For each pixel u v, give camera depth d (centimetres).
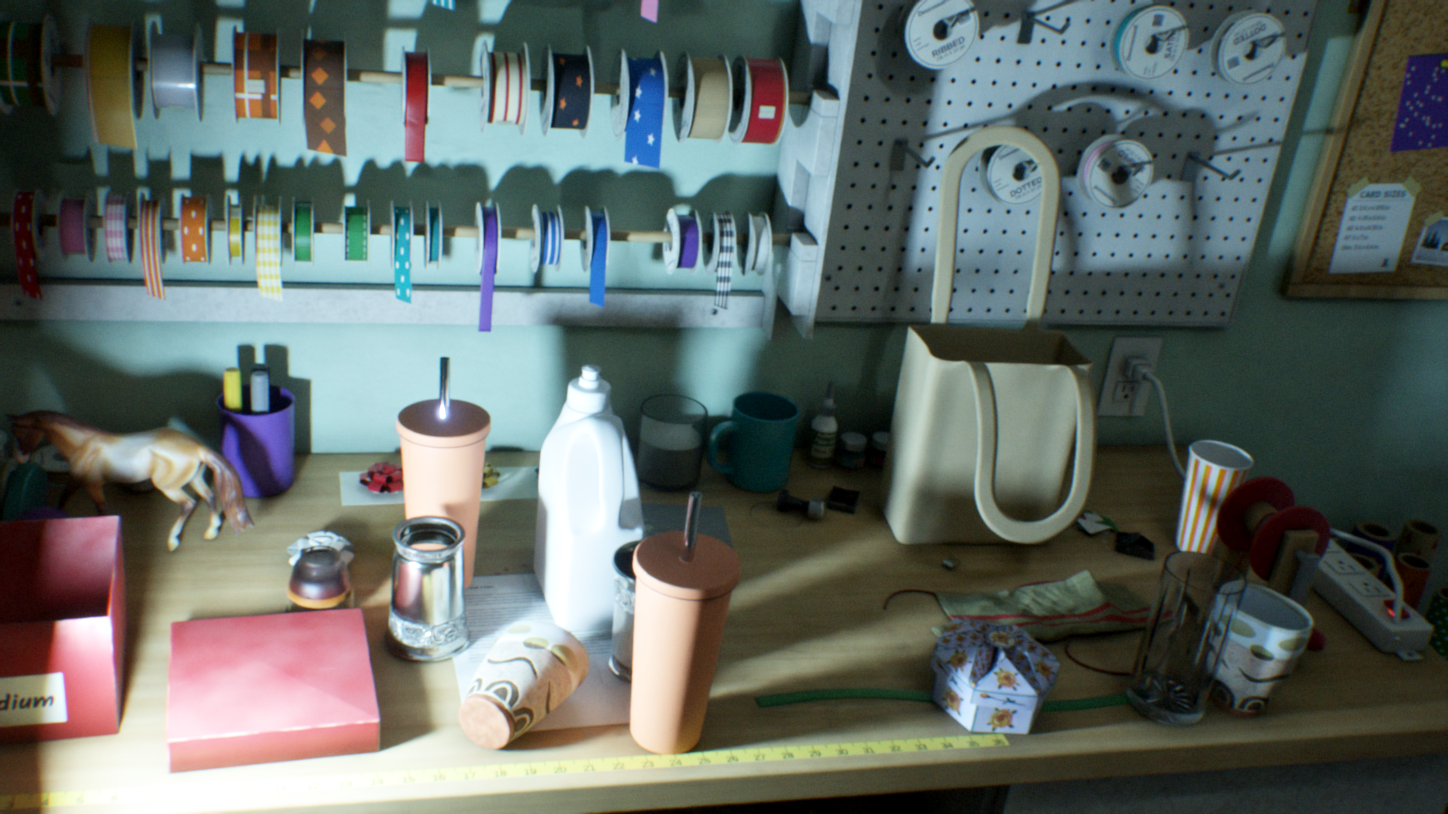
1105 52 167.1
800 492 172.0
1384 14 173.6
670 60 157.9
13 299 151.6
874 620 148.5
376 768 120.2
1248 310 189.1
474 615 141.7
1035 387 157.2
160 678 127.9
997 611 151.2
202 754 117.0
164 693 126.1
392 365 166.1
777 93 150.3
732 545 159.2
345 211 148.8
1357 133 180.0
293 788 116.9
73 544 129.6
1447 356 199.8
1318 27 173.6
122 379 159.8
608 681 134.2
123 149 149.4
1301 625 137.7
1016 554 163.9
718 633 121.1
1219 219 180.2
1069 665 144.7
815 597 151.3
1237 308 188.6
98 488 142.6
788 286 162.1
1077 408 150.2
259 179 153.7
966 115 166.7
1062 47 165.7
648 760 124.7
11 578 129.3
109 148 149.0
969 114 166.7
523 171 159.7
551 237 153.1
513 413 172.1
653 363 173.4
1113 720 137.1
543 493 143.6
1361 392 199.2
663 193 164.4
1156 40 162.3
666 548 121.5
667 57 157.7
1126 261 179.9
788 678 137.7
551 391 172.0
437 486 138.1
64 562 130.1
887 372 181.1
